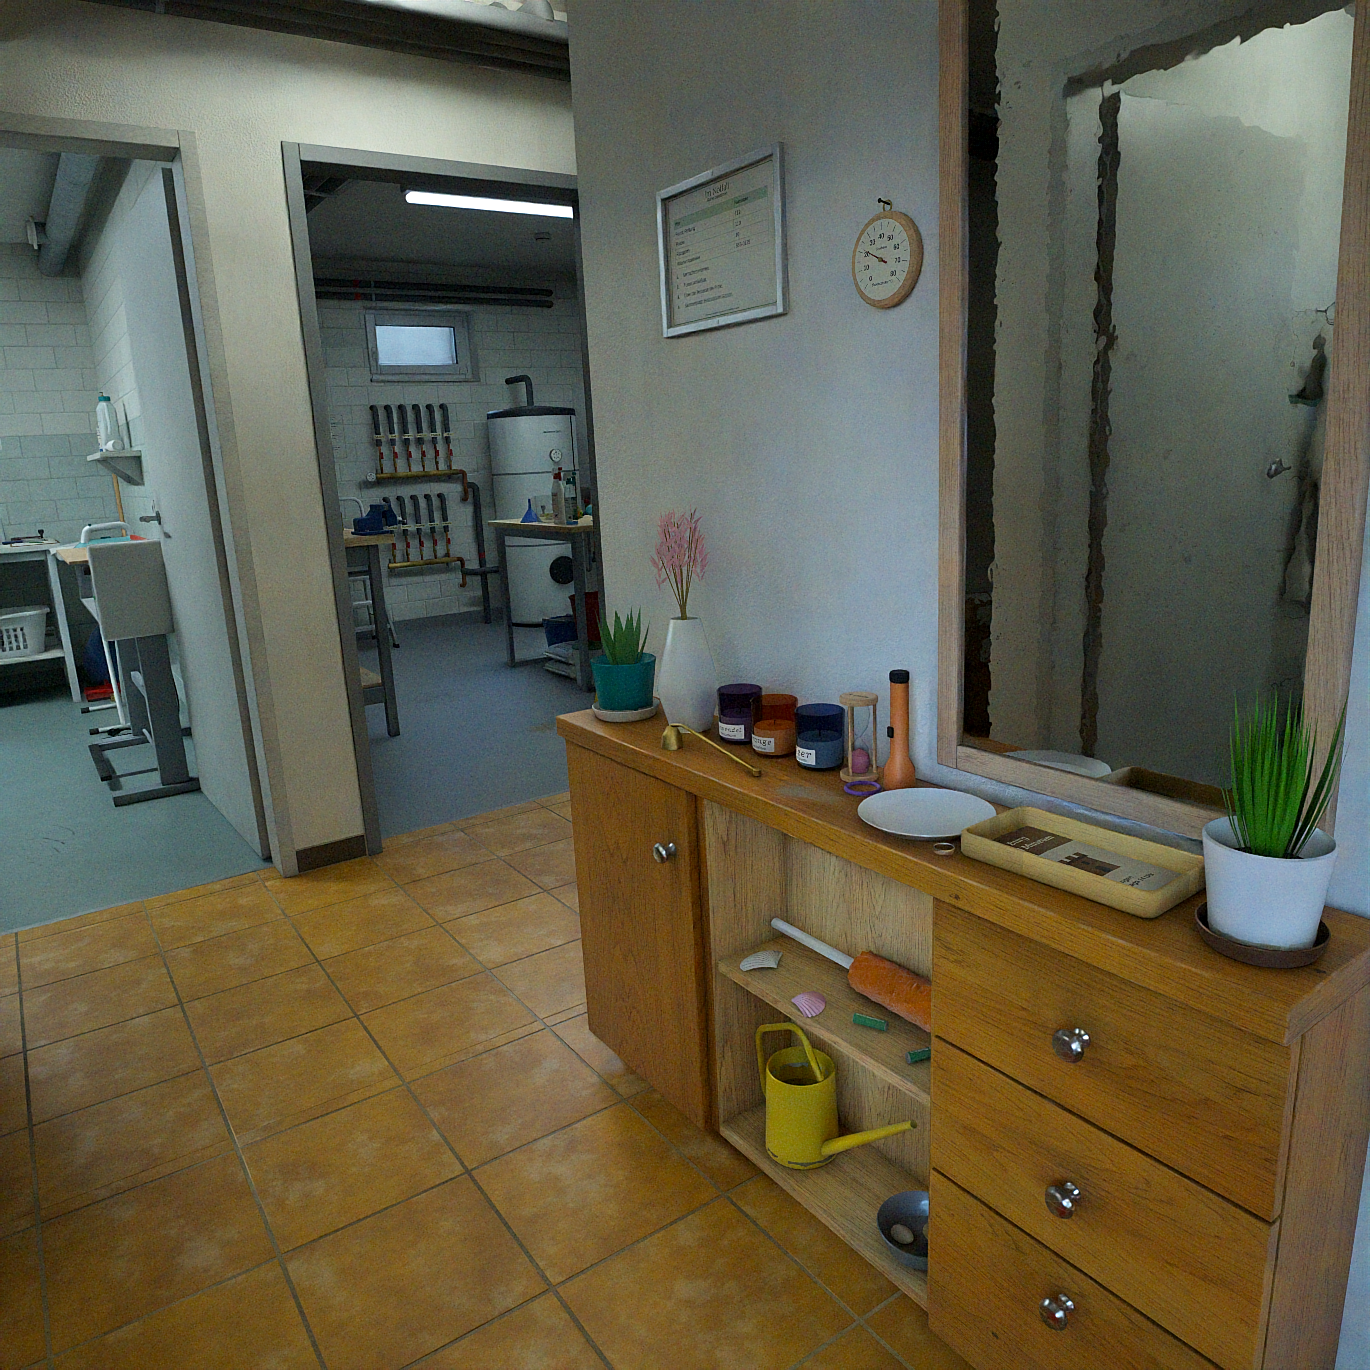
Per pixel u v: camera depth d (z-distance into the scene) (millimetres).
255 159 2646
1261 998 830
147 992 2353
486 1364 1334
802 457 1526
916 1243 1402
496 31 2692
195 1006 2283
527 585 7110
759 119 1477
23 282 5593
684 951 1641
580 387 7531
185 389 2865
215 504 2885
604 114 1804
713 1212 1591
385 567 7052
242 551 2775
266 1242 1566
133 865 3137
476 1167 1720
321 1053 2078
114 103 2445
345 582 2952
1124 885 982
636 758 1633
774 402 1557
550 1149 1756
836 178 1372
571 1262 1503
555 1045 2071
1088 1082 1011
